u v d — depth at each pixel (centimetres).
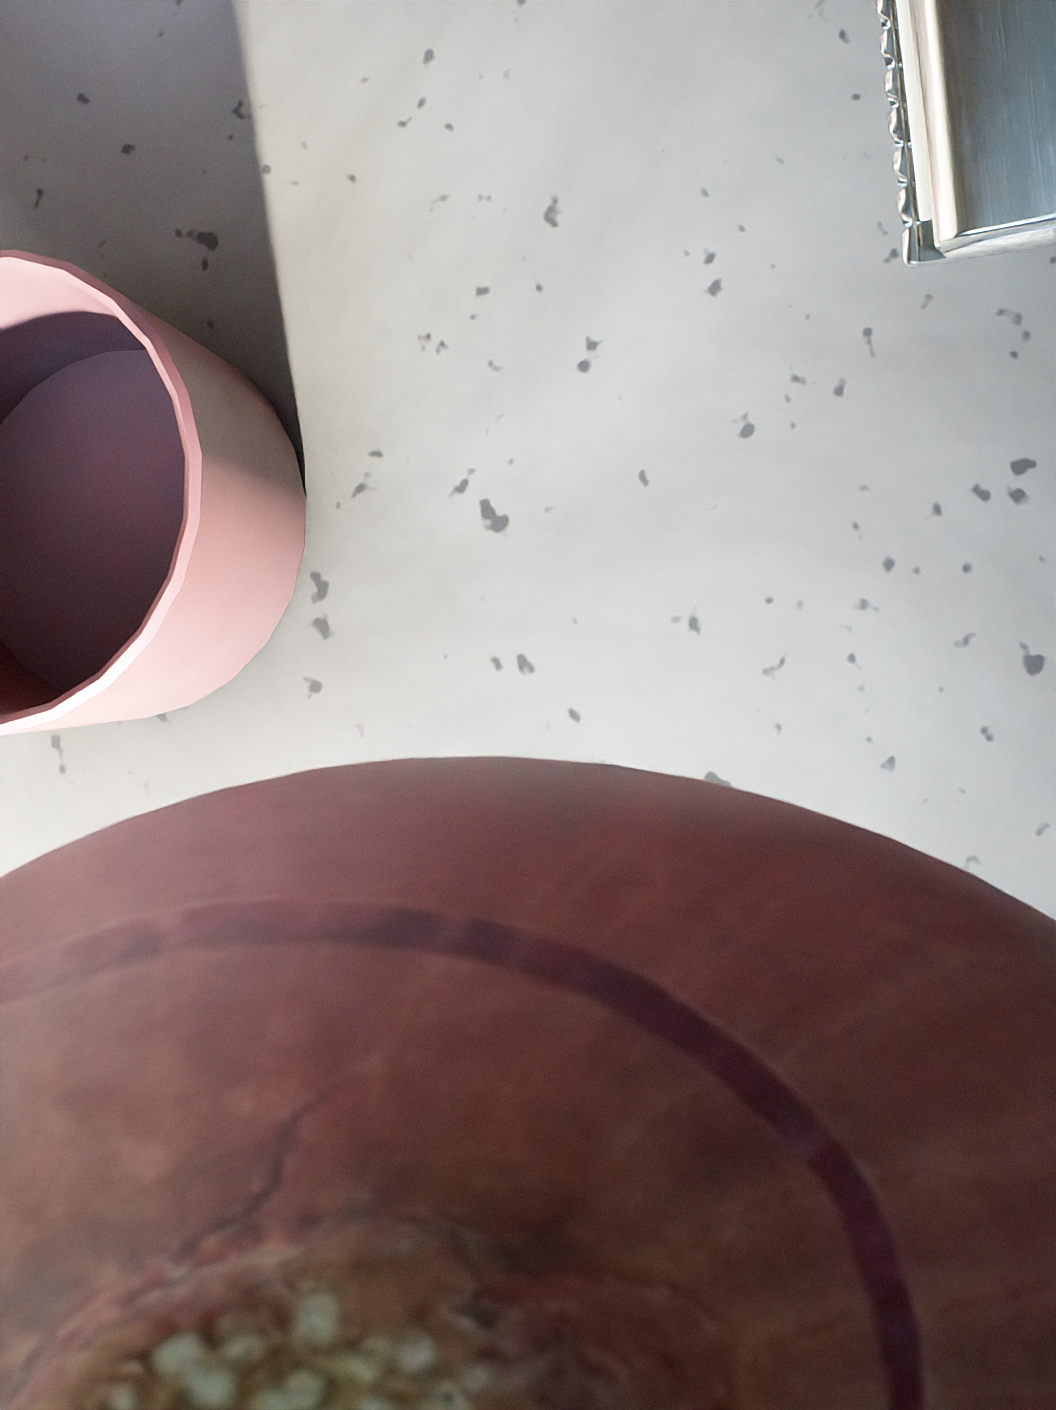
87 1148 7.7
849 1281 7.7
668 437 34.5
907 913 9.3
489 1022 8.0
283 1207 7.2
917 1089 8.4
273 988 8.2
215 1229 7.1
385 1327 6.8
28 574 36.9
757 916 8.9
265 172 36.4
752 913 8.9
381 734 35.5
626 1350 7.0
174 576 32.4
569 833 9.2
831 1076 8.2
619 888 8.9
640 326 34.7
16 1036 8.4
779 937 8.8
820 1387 7.4
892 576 33.5
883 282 33.7
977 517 33.2
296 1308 6.8
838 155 34.0
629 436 34.6
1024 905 10.2
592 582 34.7
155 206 36.9
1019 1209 8.2
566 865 9.0
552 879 8.9
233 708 36.2
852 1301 7.6
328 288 36.0
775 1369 7.3
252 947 8.5
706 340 34.4
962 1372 7.7
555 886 8.8
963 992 9.0
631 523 34.6
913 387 33.5
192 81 36.8
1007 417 33.2
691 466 34.4
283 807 9.6
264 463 34.6
